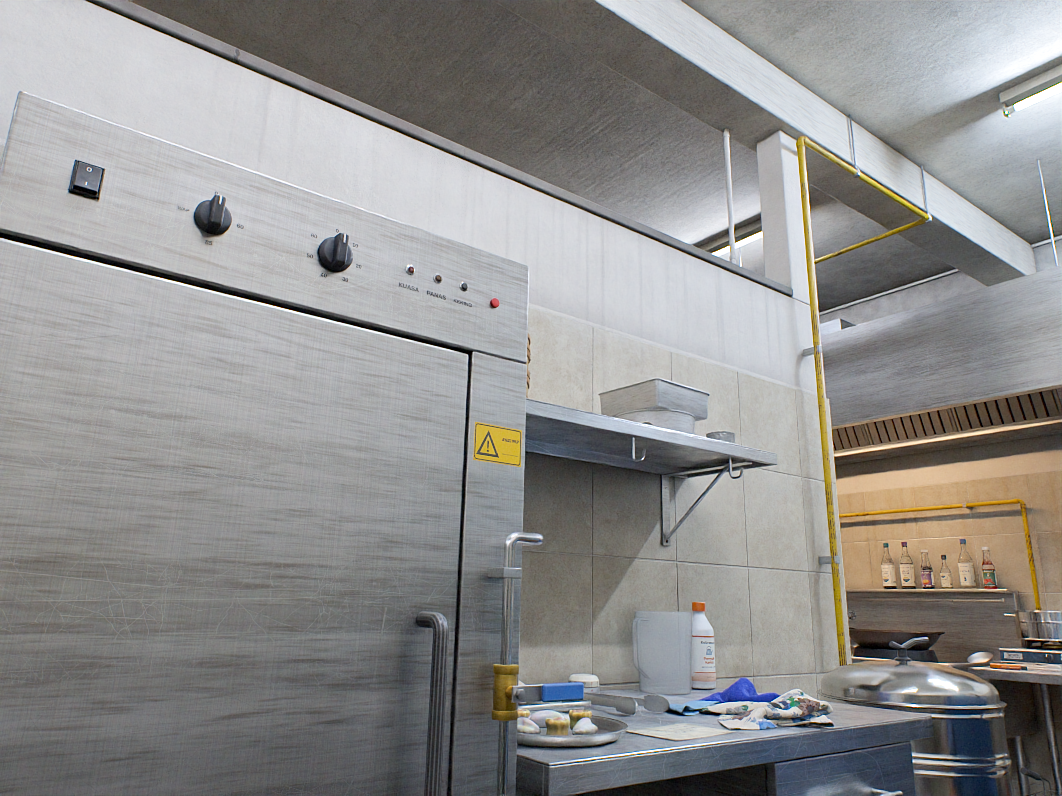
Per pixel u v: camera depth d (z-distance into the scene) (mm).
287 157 1572
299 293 859
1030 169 3408
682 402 1771
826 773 1258
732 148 3310
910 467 4422
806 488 2439
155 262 771
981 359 3296
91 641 674
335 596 815
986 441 4094
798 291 2663
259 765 736
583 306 2006
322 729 778
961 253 3741
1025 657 3353
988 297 3320
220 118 1501
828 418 2602
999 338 3252
